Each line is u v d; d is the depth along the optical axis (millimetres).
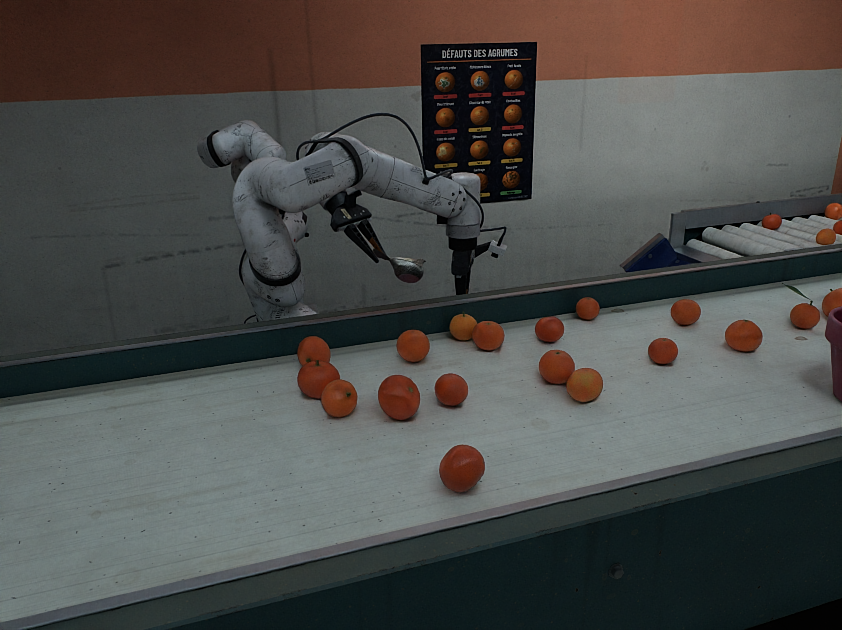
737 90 3488
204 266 2935
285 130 2859
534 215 3355
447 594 707
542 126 3216
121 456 969
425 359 1246
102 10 2520
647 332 1340
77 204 2703
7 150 2569
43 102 2555
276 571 675
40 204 2662
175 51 2637
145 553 782
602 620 795
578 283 1454
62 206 2688
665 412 1053
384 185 1381
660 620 828
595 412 1057
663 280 1496
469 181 1493
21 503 873
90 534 814
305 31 2760
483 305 1375
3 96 2510
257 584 659
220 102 2746
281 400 1112
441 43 2945
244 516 840
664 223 3612
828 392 1101
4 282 2711
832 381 1136
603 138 3337
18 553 786
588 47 3161
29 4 2445
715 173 3611
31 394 1149
